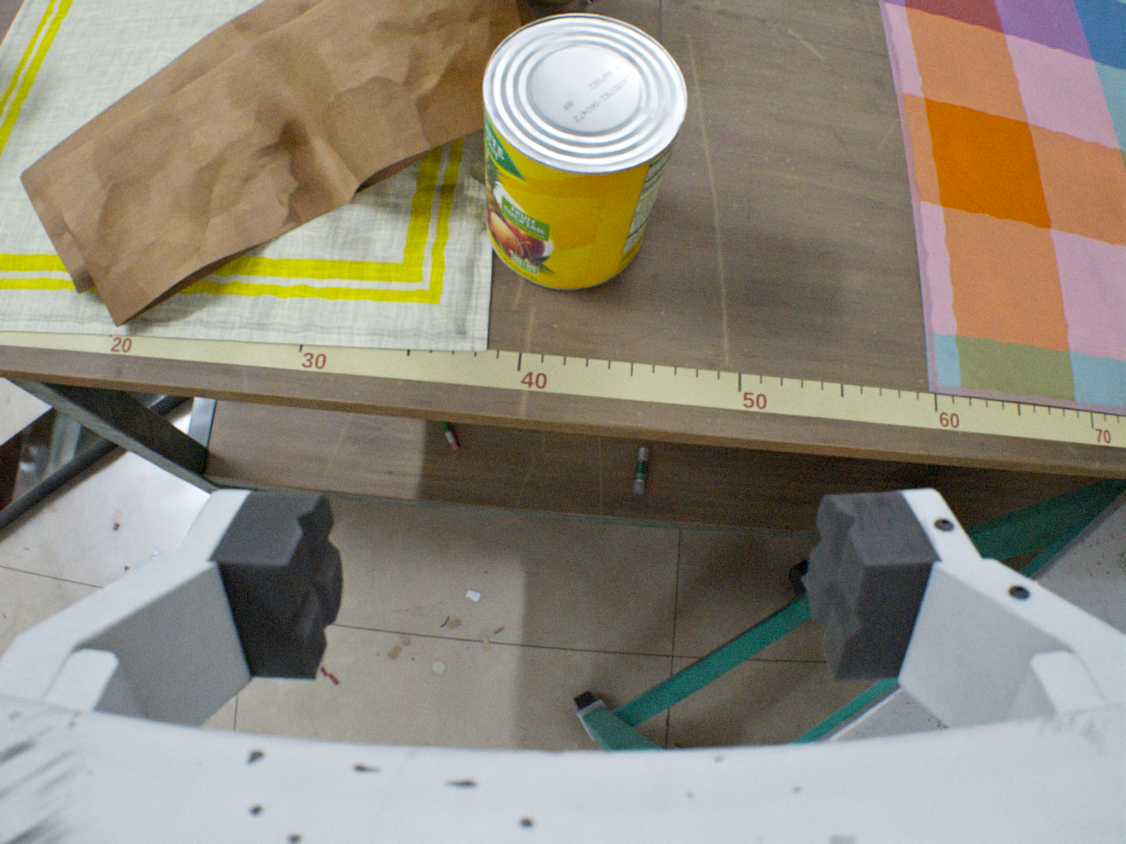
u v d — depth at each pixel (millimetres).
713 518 946
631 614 1118
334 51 342
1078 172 416
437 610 1109
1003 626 74
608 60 296
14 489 1073
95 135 387
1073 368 379
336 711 1063
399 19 335
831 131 412
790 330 378
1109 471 369
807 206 398
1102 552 405
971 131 418
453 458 953
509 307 375
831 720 407
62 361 359
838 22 436
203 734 53
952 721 83
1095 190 414
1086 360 381
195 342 364
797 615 925
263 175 371
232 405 959
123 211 353
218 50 400
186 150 359
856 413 367
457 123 356
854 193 402
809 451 376
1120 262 400
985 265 393
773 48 427
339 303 371
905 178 406
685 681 900
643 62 297
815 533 954
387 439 956
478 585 1121
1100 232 405
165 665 80
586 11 428
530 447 961
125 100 397
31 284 368
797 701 1090
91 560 1100
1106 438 370
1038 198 408
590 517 955
